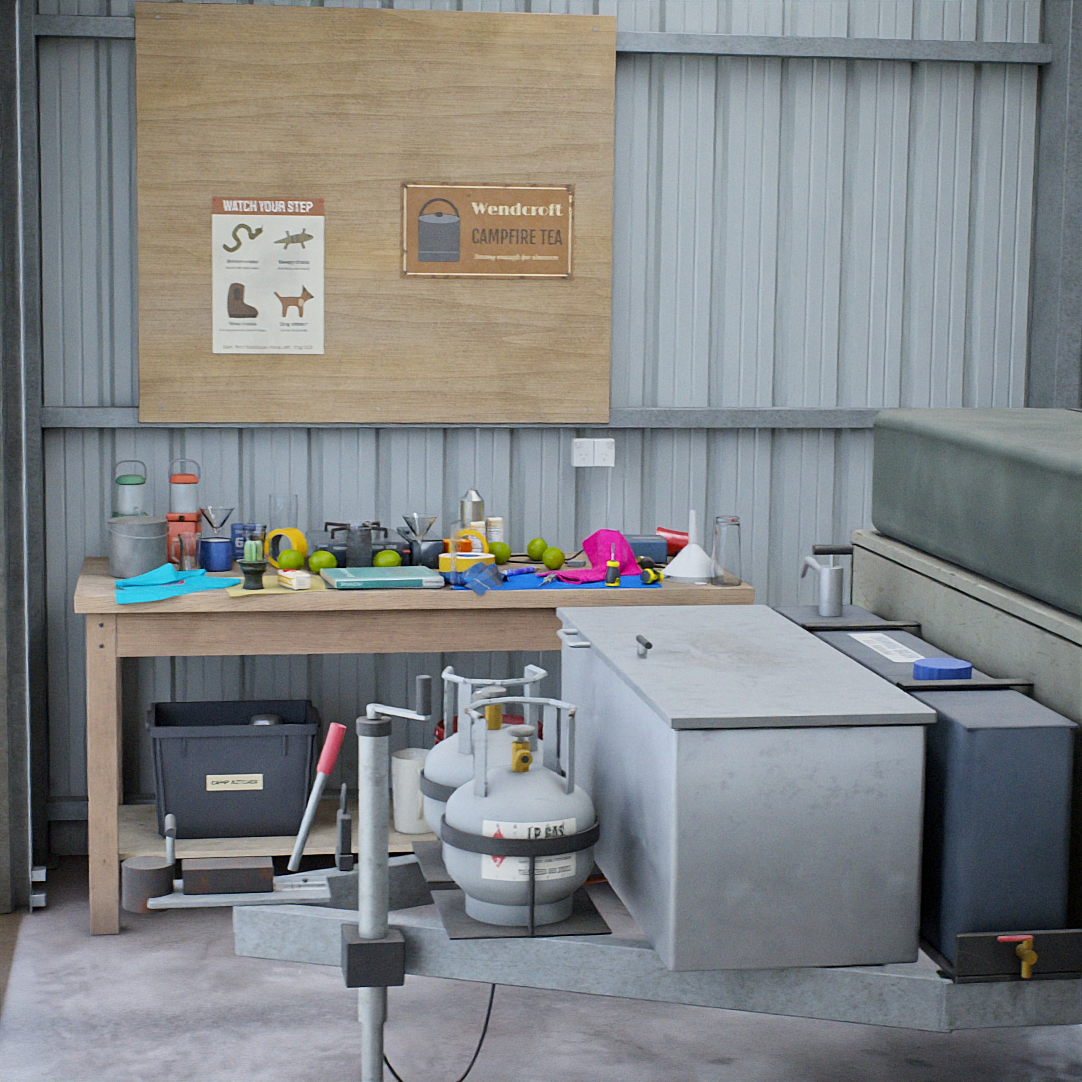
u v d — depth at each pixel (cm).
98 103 613.9
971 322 662.2
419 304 624.8
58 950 552.3
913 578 455.0
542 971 384.5
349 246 619.7
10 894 581.0
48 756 633.3
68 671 630.7
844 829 367.2
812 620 460.4
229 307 616.4
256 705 610.9
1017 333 662.2
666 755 366.6
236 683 638.6
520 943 385.0
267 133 612.3
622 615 455.4
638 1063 482.0
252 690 641.1
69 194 614.1
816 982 371.2
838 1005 370.7
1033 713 371.9
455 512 643.5
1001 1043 497.1
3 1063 476.8
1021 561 404.5
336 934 394.5
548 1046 491.3
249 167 612.7
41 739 618.9
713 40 629.7
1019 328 662.1
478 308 627.6
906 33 645.3
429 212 621.7
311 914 395.7
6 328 569.4
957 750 365.1
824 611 466.1
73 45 609.2
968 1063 484.7
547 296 630.2
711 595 575.6
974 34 648.5
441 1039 494.7
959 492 434.4
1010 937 360.3
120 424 617.3
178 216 611.3
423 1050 487.9
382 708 380.6
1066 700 377.7
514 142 623.2
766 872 366.0
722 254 646.6
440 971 389.8
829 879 367.9
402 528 621.5
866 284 653.0
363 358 624.3
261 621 561.4
